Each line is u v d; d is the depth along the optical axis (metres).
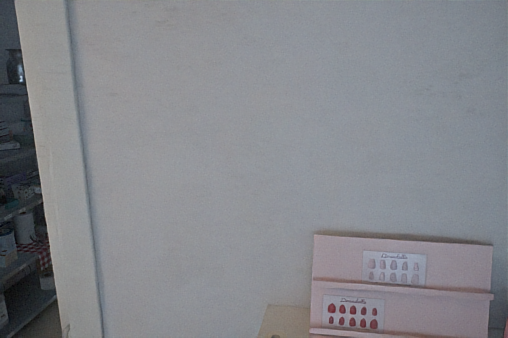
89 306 1.058
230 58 0.837
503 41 0.741
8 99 2.464
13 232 3.016
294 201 0.894
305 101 0.833
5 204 2.571
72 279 1.045
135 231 0.987
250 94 0.849
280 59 0.820
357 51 0.790
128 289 1.036
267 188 0.897
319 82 0.818
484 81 0.764
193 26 0.833
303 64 0.814
